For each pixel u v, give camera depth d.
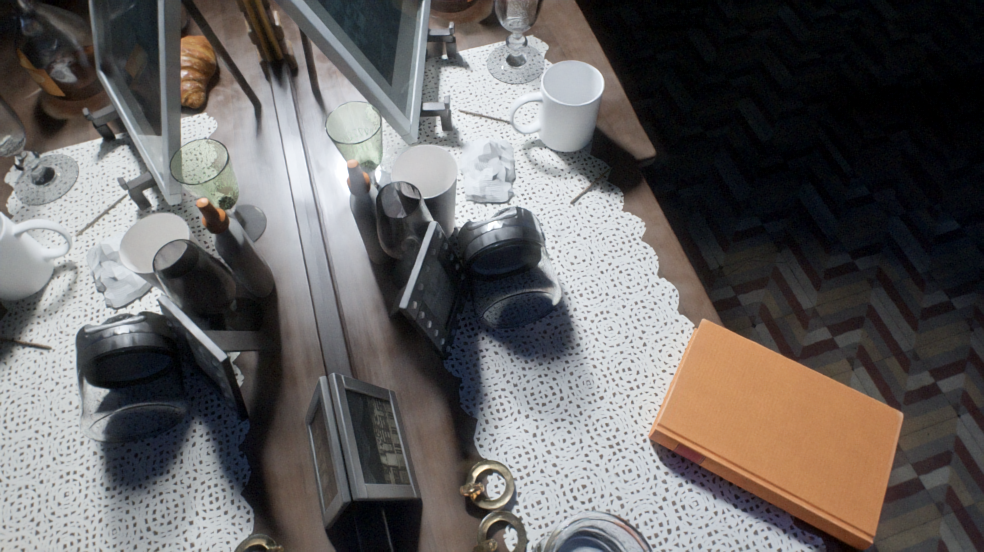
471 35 0.940
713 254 1.799
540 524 0.593
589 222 0.765
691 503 0.598
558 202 0.780
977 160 1.952
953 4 2.331
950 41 2.229
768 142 2.005
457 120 0.853
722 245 1.814
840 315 1.694
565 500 0.603
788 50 2.217
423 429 0.642
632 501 0.601
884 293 1.725
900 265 1.767
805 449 0.590
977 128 2.019
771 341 1.661
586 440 0.631
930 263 1.768
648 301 0.708
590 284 0.721
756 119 2.056
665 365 0.669
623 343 0.685
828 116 2.056
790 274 1.761
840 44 2.229
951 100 2.083
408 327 0.700
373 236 0.679
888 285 1.737
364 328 0.701
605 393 0.656
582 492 0.606
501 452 0.627
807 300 1.719
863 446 0.590
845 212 1.863
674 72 2.173
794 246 1.807
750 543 0.579
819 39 2.244
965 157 1.960
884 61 2.182
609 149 0.823
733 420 0.606
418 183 0.730
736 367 0.633
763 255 1.794
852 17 2.301
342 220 0.775
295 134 0.803
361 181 0.622
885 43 2.228
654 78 2.159
